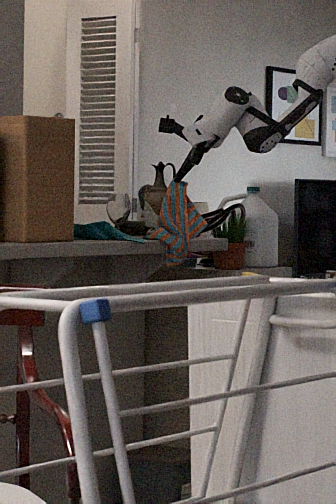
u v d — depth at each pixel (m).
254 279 1.872
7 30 3.943
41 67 6.836
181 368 4.316
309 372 1.909
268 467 1.963
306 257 7.735
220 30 7.347
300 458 1.929
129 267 4.118
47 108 6.817
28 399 2.765
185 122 7.119
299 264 7.676
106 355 1.395
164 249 3.921
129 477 1.381
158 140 6.937
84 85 6.406
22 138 3.530
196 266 4.417
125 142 6.265
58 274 3.726
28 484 2.737
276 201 7.857
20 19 3.985
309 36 8.093
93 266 4.121
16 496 2.510
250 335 1.962
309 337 1.904
